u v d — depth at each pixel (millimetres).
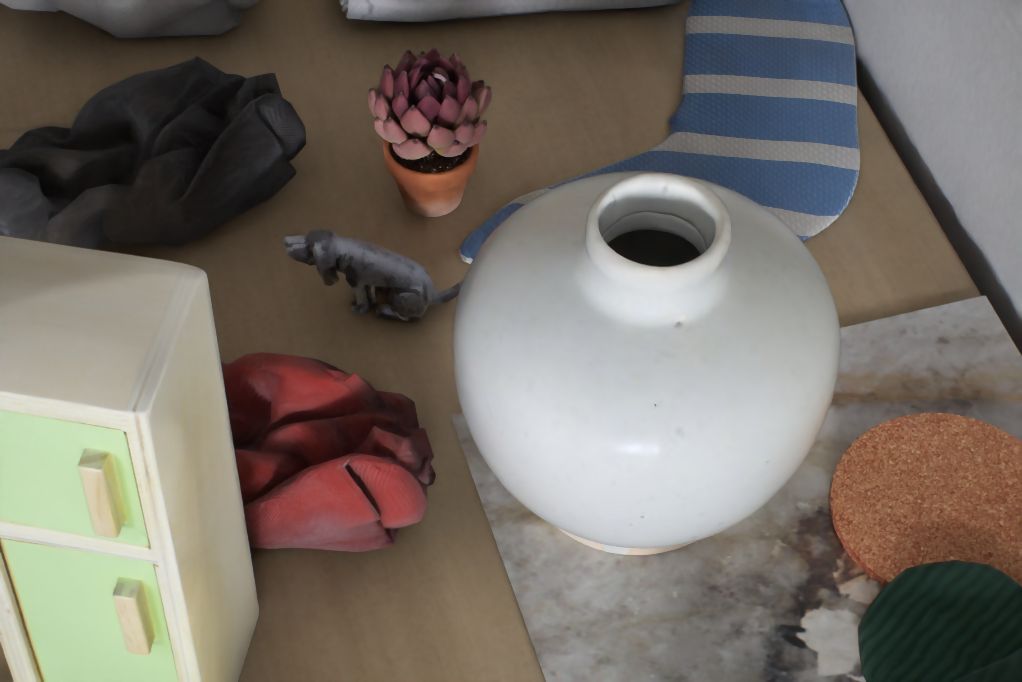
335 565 879
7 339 682
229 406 892
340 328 963
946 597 862
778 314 810
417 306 954
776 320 808
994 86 958
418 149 956
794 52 1083
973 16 964
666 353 792
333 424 868
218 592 787
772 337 803
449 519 895
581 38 1094
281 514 854
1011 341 963
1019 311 982
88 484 684
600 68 1079
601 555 883
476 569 879
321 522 856
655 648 854
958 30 982
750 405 793
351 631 858
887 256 998
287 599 868
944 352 958
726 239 794
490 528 893
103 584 748
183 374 695
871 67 1090
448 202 1000
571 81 1072
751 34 1091
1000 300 999
